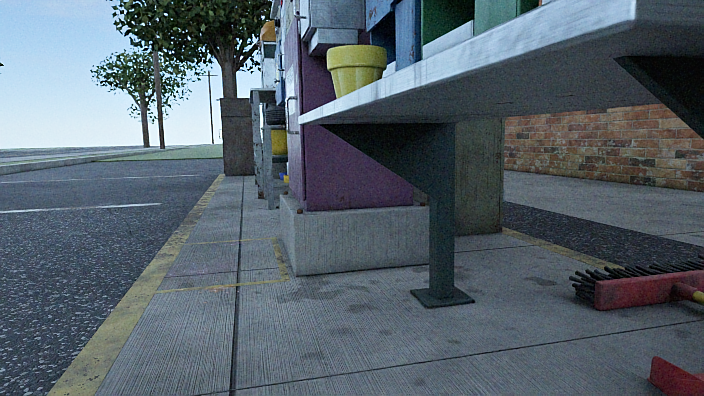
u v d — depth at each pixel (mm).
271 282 1312
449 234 1116
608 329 950
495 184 1888
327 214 1359
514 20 193
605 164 3952
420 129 1012
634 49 171
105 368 827
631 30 139
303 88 1345
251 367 822
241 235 1975
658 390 720
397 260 1432
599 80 269
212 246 1779
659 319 994
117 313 1094
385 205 1452
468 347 883
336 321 1023
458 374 783
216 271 1435
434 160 1029
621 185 3619
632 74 193
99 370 820
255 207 2796
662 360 718
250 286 1281
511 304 1103
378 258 1416
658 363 727
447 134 1029
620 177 3799
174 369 820
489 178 1878
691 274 1094
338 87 736
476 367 806
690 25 141
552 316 1025
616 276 1134
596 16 148
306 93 1348
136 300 1183
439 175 1037
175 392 744
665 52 179
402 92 334
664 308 1056
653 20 137
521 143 5149
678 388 686
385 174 1440
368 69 715
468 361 828
